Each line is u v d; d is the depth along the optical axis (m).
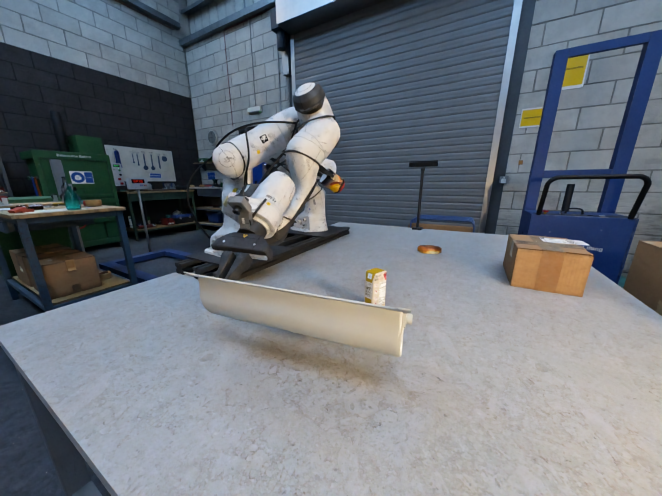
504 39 2.865
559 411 0.341
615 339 0.494
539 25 2.741
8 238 2.314
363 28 3.567
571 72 2.699
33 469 0.928
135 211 5.045
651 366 0.422
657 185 2.584
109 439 0.309
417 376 0.405
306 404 0.355
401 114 3.577
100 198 3.958
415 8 3.212
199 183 6.157
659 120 2.482
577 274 0.666
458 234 1.487
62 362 0.443
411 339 0.500
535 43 2.788
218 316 0.592
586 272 0.656
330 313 0.336
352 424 0.325
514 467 0.275
